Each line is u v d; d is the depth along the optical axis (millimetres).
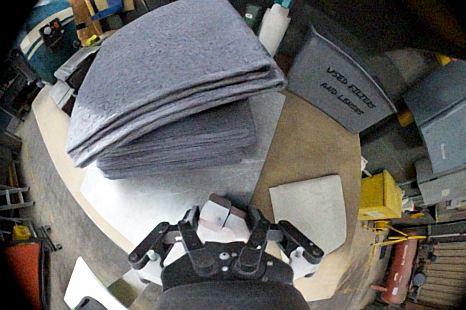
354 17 133
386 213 525
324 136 258
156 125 70
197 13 78
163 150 110
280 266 65
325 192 208
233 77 66
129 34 73
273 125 229
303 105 271
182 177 168
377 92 160
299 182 202
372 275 1055
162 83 59
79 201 102
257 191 188
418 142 269
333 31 204
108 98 56
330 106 257
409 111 199
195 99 68
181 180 167
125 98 57
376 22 105
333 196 208
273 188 189
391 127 291
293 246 90
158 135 103
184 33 69
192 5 81
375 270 1097
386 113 181
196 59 63
